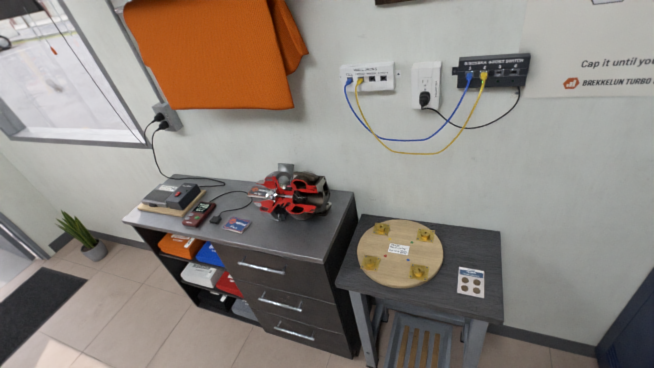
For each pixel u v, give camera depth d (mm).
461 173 1059
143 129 1540
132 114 1496
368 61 932
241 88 1014
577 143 869
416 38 847
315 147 1218
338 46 936
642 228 955
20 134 2105
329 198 1274
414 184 1159
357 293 1151
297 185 1139
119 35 1214
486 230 1153
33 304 2301
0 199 2370
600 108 797
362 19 865
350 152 1172
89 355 1899
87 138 1811
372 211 1329
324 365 1601
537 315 1370
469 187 1083
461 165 1040
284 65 958
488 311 927
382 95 984
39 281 2479
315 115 1123
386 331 1674
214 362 1720
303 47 898
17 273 2615
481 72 815
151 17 960
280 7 830
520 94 837
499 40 782
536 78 801
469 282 1008
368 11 847
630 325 1106
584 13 690
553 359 1435
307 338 1423
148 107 1422
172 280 2235
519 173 985
